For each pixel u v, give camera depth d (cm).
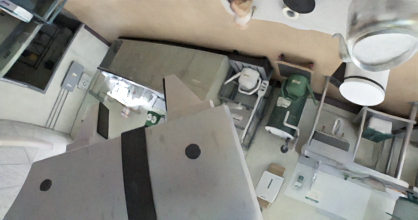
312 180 227.2
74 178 8.0
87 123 12.6
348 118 229.8
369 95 96.3
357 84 95.2
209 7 197.1
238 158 7.4
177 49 312.6
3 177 211.8
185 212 6.7
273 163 257.1
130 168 7.8
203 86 269.0
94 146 8.8
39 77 574.5
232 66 281.2
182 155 7.9
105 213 7.0
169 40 333.7
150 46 344.4
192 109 11.0
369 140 214.1
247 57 255.5
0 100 339.8
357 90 99.6
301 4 47.0
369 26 27.6
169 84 13.0
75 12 369.6
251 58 252.7
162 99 351.1
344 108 243.0
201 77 275.2
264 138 279.1
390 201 185.1
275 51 223.6
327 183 221.9
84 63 474.5
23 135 323.6
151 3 231.0
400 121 164.0
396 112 191.2
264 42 216.9
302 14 56.2
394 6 26.7
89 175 8.0
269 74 263.7
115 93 443.2
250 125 253.2
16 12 180.7
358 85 95.2
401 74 138.7
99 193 7.5
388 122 173.2
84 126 12.5
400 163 152.1
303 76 215.1
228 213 6.4
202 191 7.0
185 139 8.2
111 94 444.3
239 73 270.8
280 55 219.8
